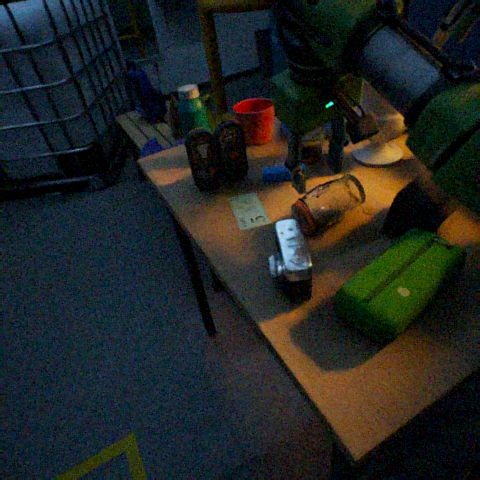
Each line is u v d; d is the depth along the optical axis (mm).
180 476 1072
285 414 1169
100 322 1586
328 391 419
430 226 559
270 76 4065
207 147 748
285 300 533
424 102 265
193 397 1258
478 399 1122
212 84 2170
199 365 1352
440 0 1953
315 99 404
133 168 2740
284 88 408
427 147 269
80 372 1401
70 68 2159
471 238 578
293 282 494
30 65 2039
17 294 1807
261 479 1037
